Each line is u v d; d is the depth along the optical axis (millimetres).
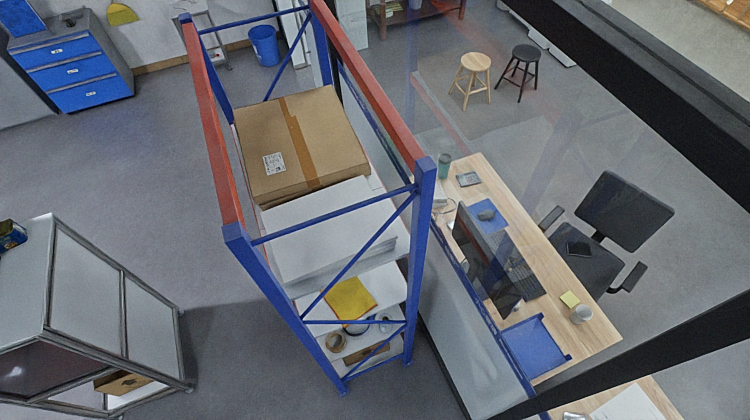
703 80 487
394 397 2421
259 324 2706
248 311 2762
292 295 1220
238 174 3498
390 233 1273
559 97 4004
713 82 485
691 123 468
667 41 3514
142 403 2302
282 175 1383
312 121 1540
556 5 601
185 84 4266
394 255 1293
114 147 3733
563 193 3297
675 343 606
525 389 1350
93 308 1782
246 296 2827
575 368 2493
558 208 2407
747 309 477
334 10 2127
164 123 3911
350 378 2301
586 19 572
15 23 3341
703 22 3177
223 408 2403
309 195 1369
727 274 2838
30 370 1589
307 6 1432
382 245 1271
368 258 1289
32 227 1654
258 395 2443
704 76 492
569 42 603
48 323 1443
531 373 1802
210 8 4158
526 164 3491
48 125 3942
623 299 2749
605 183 2215
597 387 858
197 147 3704
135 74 4362
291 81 4248
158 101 4111
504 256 2139
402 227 1355
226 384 2484
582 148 3589
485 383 1781
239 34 4502
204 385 2482
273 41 4206
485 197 2393
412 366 2525
